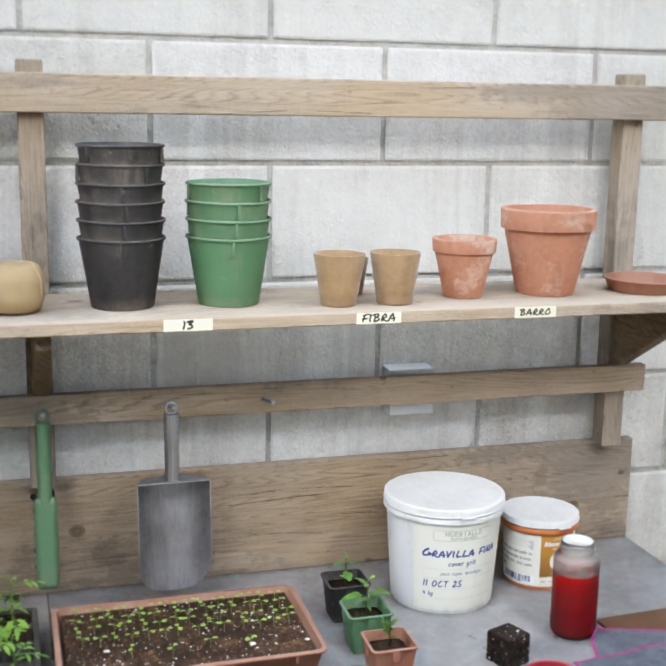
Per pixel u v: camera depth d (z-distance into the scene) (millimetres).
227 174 1914
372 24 1932
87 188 1625
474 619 1868
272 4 1885
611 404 2124
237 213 1665
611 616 1877
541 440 2182
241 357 1985
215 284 1697
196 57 1862
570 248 1823
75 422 1834
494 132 2032
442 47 1980
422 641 1789
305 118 1932
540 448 2147
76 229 1864
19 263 1648
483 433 2145
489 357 2117
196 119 1882
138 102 1763
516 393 2044
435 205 2028
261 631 1713
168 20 1839
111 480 1930
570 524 1964
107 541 1949
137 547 1966
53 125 1822
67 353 1900
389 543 1933
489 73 2007
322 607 1902
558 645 1783
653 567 2090
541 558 1966
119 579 1968
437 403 2106
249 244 1685
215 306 1709
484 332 2105
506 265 2089
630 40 2069
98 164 1608
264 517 2020
